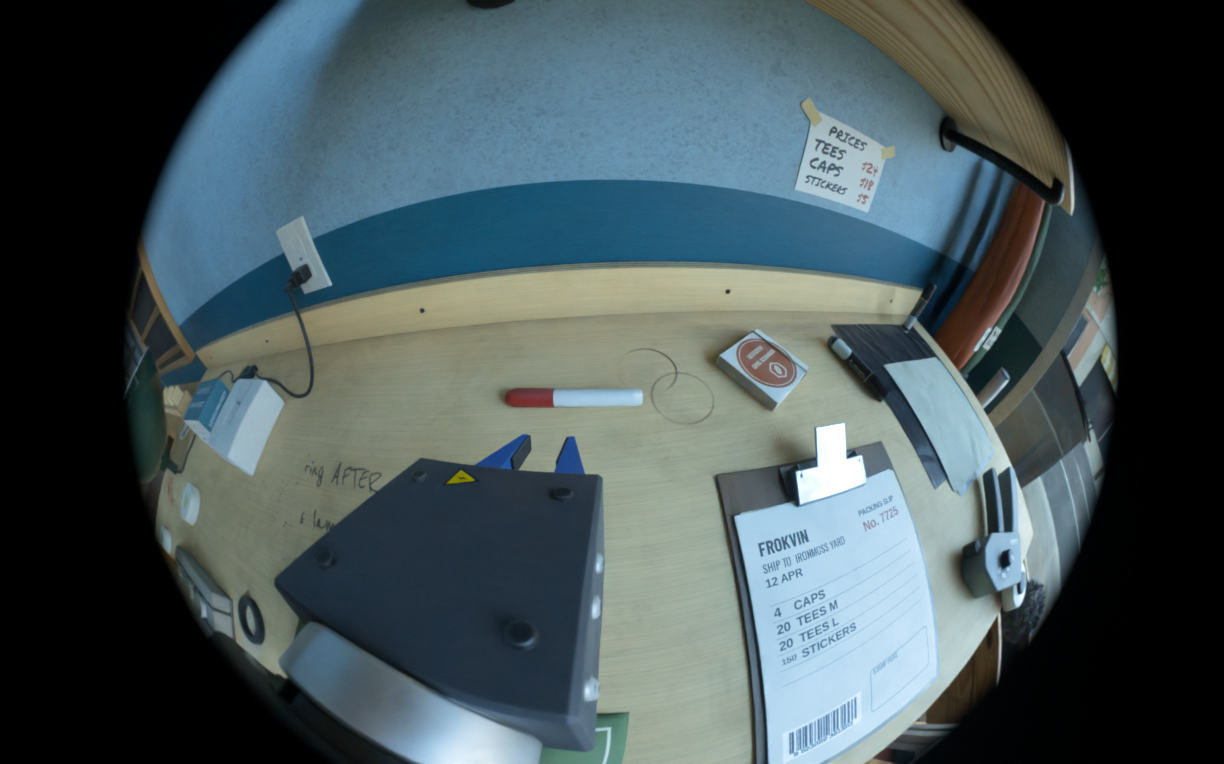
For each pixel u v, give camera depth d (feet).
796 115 0.703
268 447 0.615
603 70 0.599
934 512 0.580
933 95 0.405
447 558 0.165
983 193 0.728
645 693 0.367
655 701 0.350
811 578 0.524
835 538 0.590
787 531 0.625
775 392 0.917
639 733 0.282
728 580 0.564
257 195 0.442
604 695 0.362
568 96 0.652
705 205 0.986
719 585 0.556
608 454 0.808
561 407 0.912
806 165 0.851
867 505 0.644
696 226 1.050
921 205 0.926
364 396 0.874
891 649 0.294
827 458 0.712
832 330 1.274
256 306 0.790
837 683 0.283
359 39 0.258
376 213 0.772
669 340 1.150
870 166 0.815
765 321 1.277
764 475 0.754
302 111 0.338
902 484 0.688
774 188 0.937
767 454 0.812
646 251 1.112
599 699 0.353
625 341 1.135
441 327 1.146
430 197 0.799
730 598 0.530
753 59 0.559
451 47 0.434
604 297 1.170
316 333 0.992
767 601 0.500
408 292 0.986
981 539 0.371
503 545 0.191
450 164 0.735
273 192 0.488
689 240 1.094
